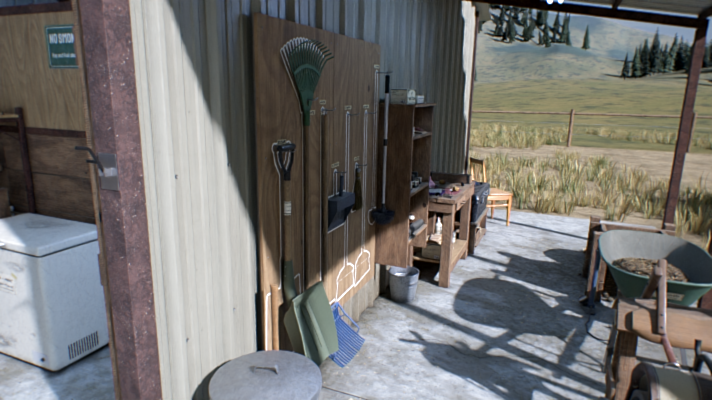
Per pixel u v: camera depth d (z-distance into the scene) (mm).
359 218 3448
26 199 3651
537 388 2932
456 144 6465
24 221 3279
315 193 2774
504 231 6249
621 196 8553
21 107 3457
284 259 2516
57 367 2952
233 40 2041
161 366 1849
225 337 2196
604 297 4259
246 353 2391
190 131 1863
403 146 3582
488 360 3229
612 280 4350
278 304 2522
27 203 3657
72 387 2858
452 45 5639
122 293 1646
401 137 3574
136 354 1683
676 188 5191
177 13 1732
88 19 1453
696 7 4687
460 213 5077
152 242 1740
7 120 3359
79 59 1625
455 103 6257
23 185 3631
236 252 2216
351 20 3093
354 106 3153
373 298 3989
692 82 4944
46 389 2835
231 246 2184
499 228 6383
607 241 3592
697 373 1357
